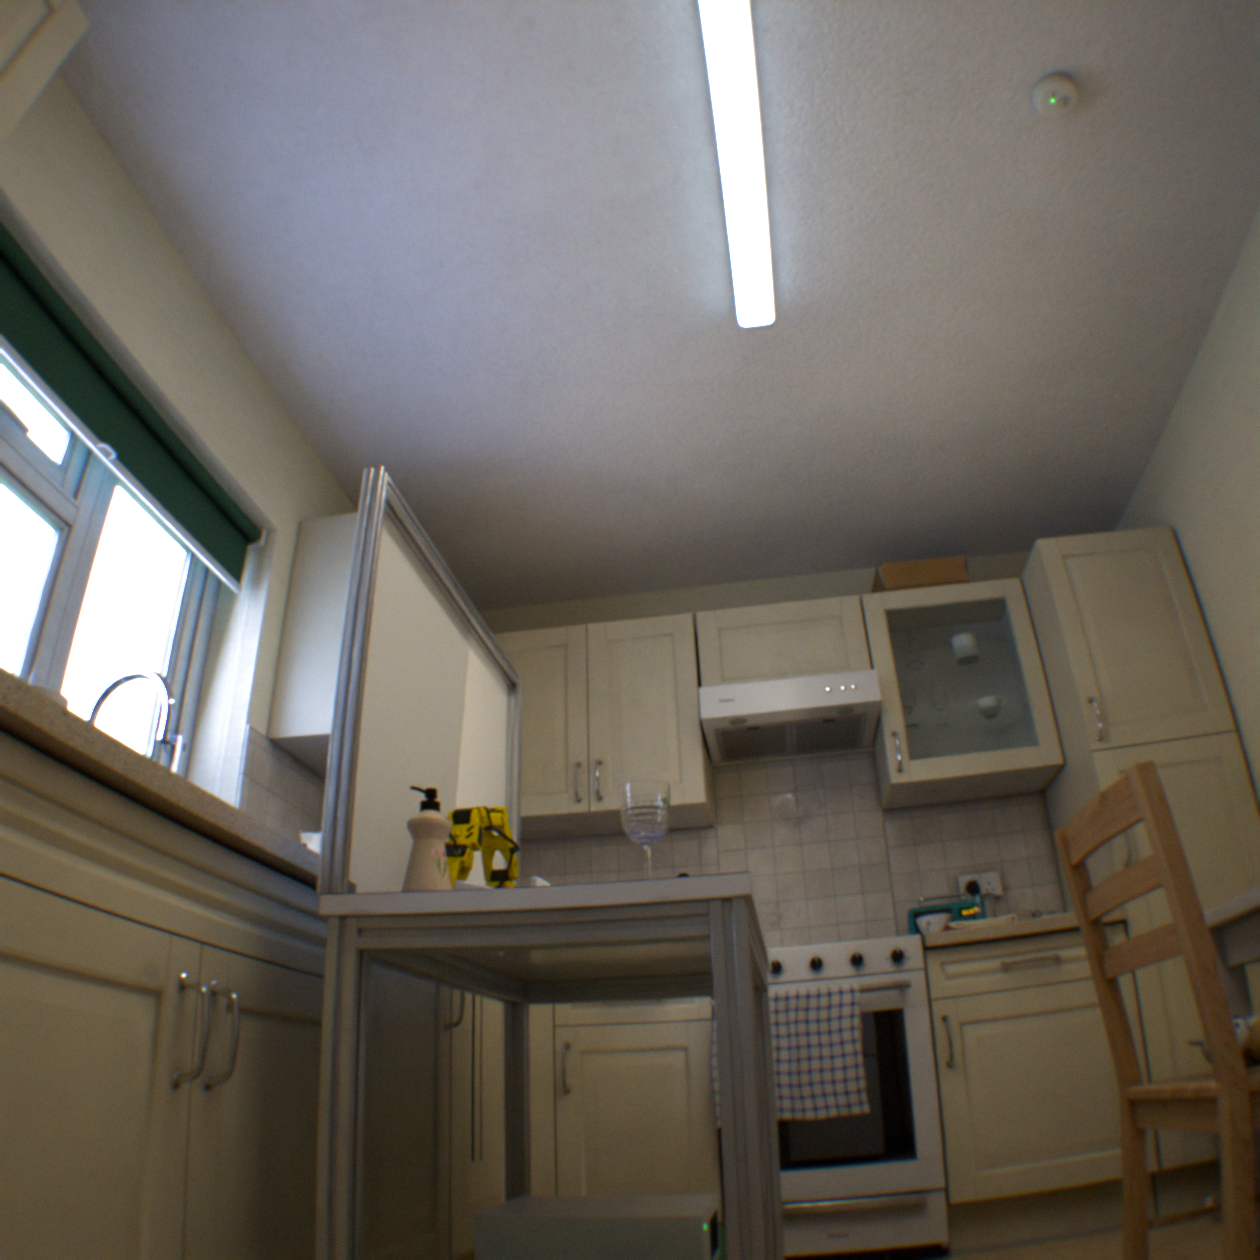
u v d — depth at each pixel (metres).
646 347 2.581
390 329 2.474
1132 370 2.637
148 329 2.030
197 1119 1.043
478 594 3.801
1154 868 1.268
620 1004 2.551
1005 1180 2.128
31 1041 0.798
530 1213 1.272
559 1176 2.343
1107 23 1.634
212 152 1.907
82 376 1.876
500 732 2.231
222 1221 1.046
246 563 2.603
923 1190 2.157
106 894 0.963
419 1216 1.645
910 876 3.105
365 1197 1.443
